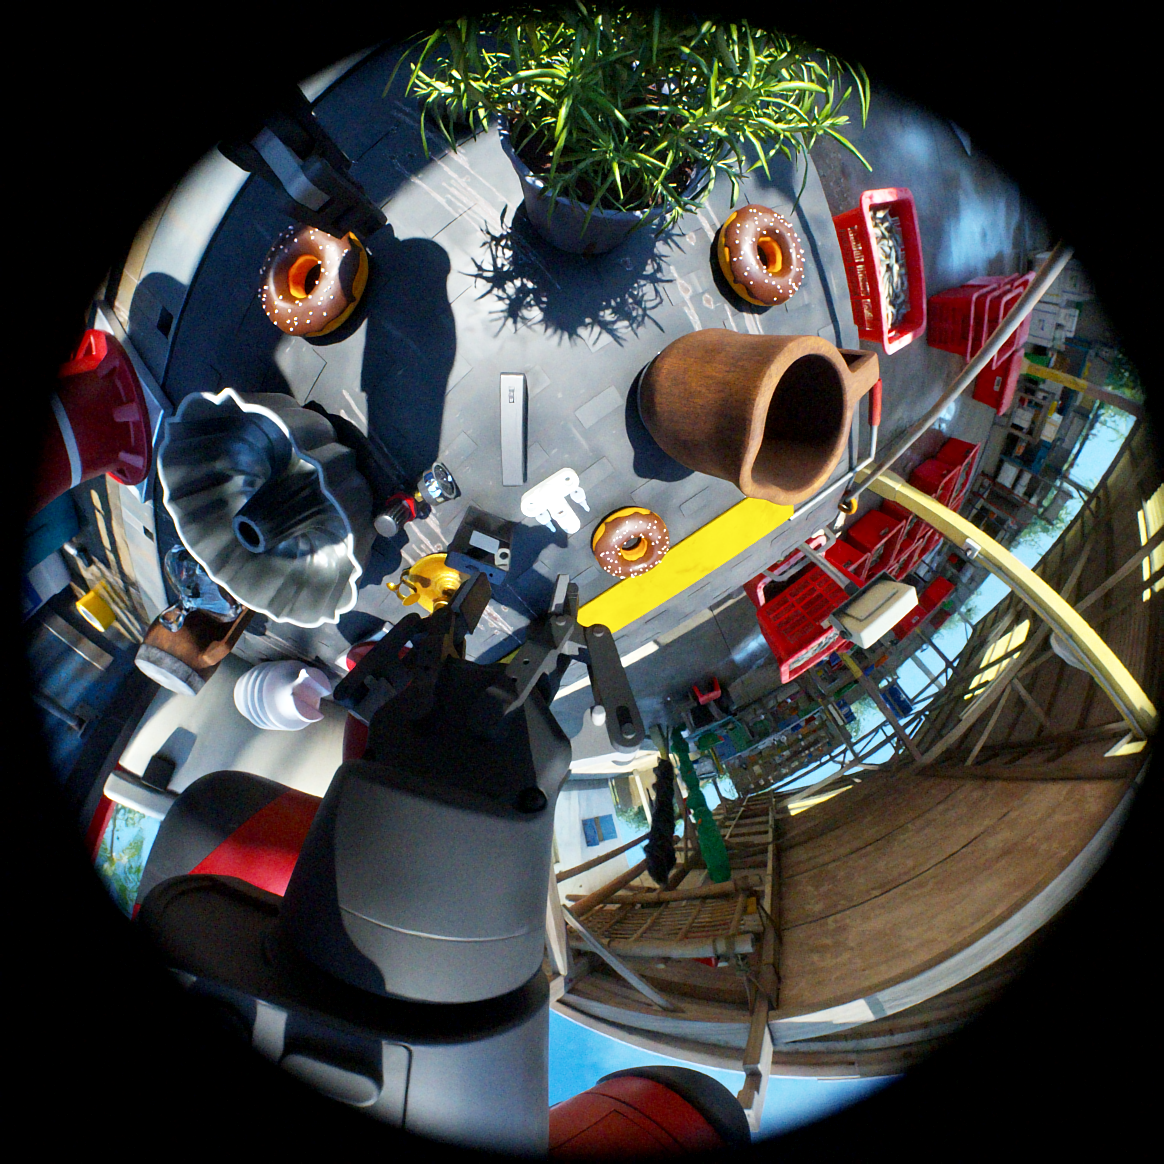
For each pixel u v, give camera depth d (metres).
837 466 0.342
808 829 1.802
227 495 0.133
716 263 0.145
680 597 0.472
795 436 0.163
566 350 0.194
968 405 0.936
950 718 2.807
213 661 0.160
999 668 1.884
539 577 0.368
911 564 1.956
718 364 0.119
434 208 0.077
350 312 0.106
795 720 3.967
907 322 0.440
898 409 0.969
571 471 0.267
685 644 2.112
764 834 2.686
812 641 0.876
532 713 0.085
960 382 0.098
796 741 4.116
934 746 1.379
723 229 0.112
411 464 0.225
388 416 0.187
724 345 0.118
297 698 0.285
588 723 0.089
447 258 0.112
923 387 0.852
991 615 3.010
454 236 0.101
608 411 0.241
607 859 1.418
